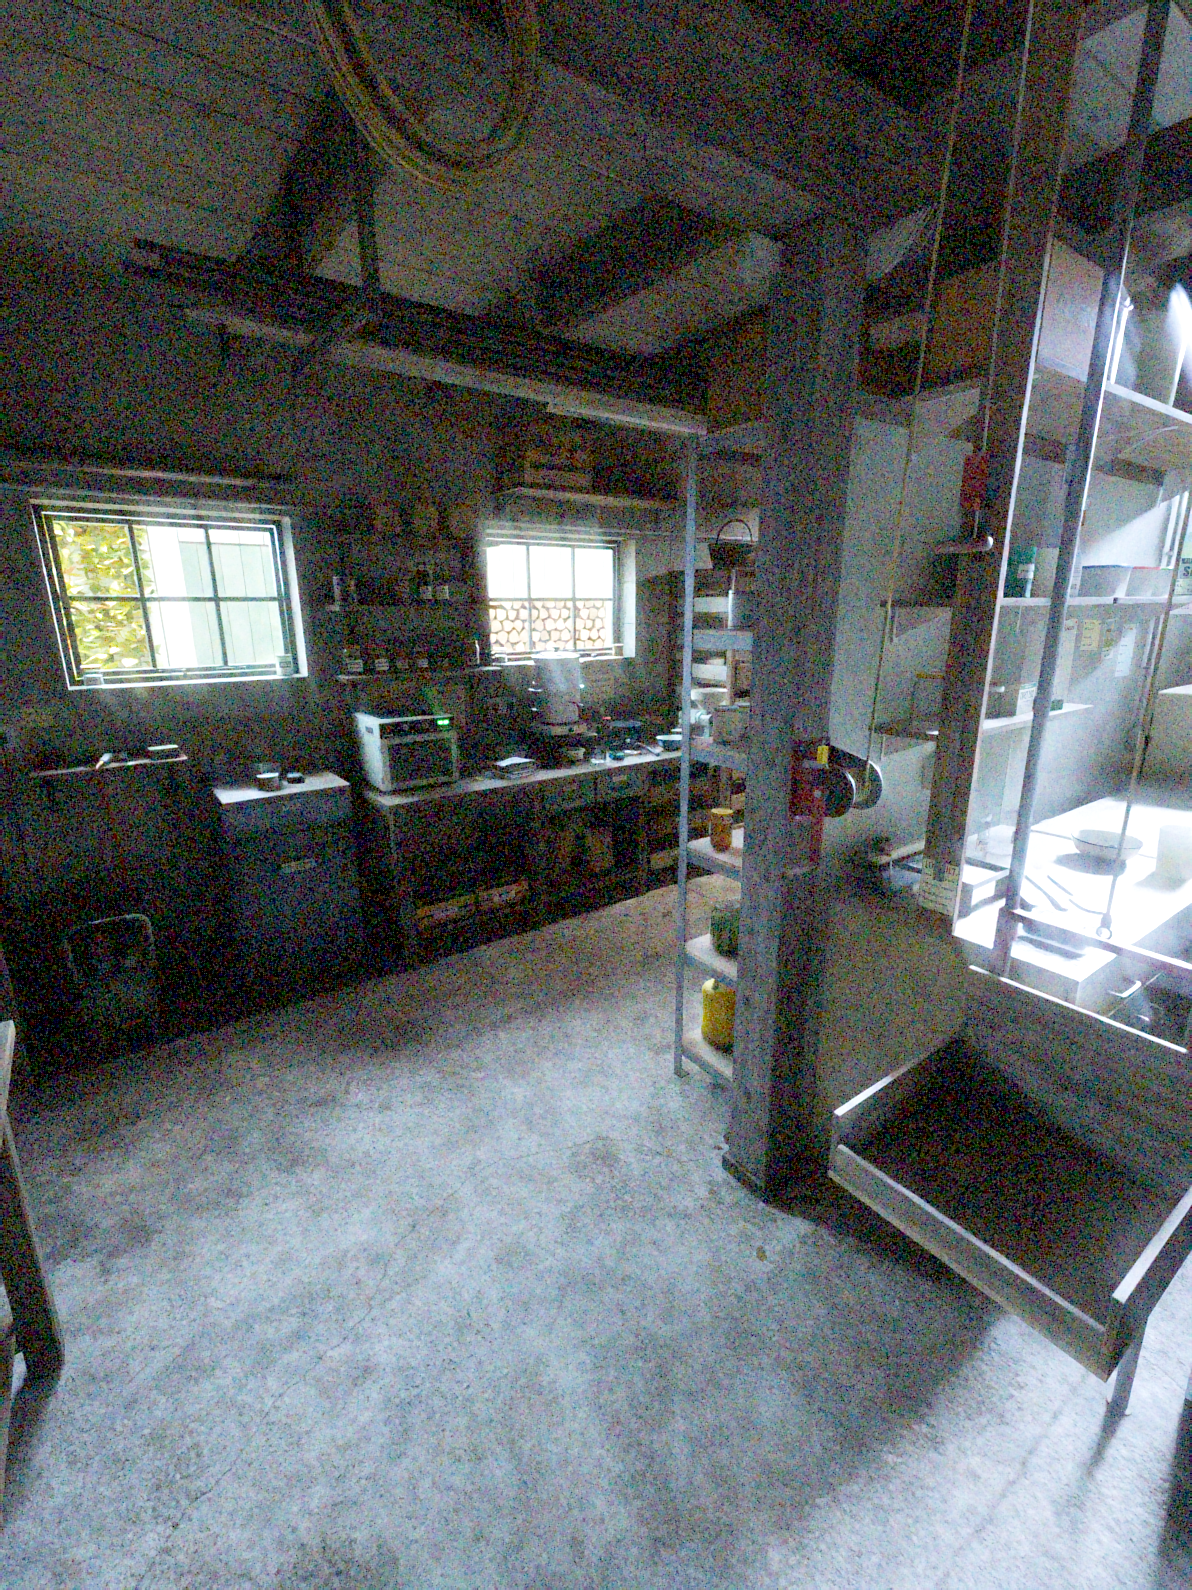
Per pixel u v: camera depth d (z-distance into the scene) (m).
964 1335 1.617
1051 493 2.200
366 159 1.494
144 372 2.744
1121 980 1.648
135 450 2.776
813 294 1.424
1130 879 1.976
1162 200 1.811
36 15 1.432
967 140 1.823
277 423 3.037
